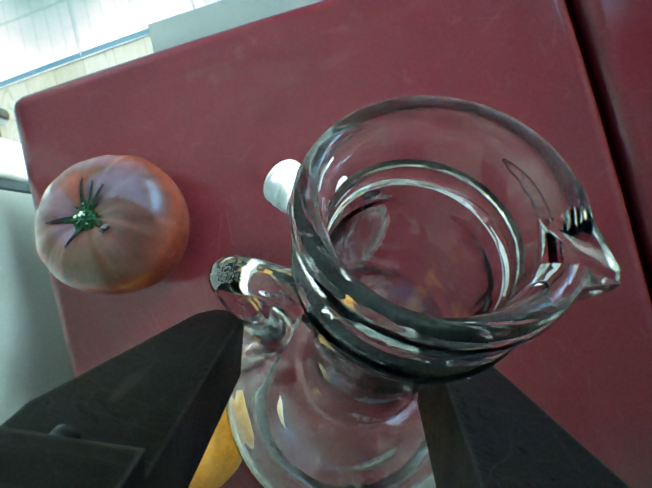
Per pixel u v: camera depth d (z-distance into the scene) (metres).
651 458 0.292
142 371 0.104
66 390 0.094
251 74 0.319
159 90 0.324
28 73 1.379
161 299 0.322
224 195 0.319
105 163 0.261
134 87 0.326
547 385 0.299
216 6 0.343
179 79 0.323
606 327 0.296
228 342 0.124
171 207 0.261
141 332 0.323
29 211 0.449
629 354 0.295
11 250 0.412
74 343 0.327
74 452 0.069
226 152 0.319
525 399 0.113
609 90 0.303
